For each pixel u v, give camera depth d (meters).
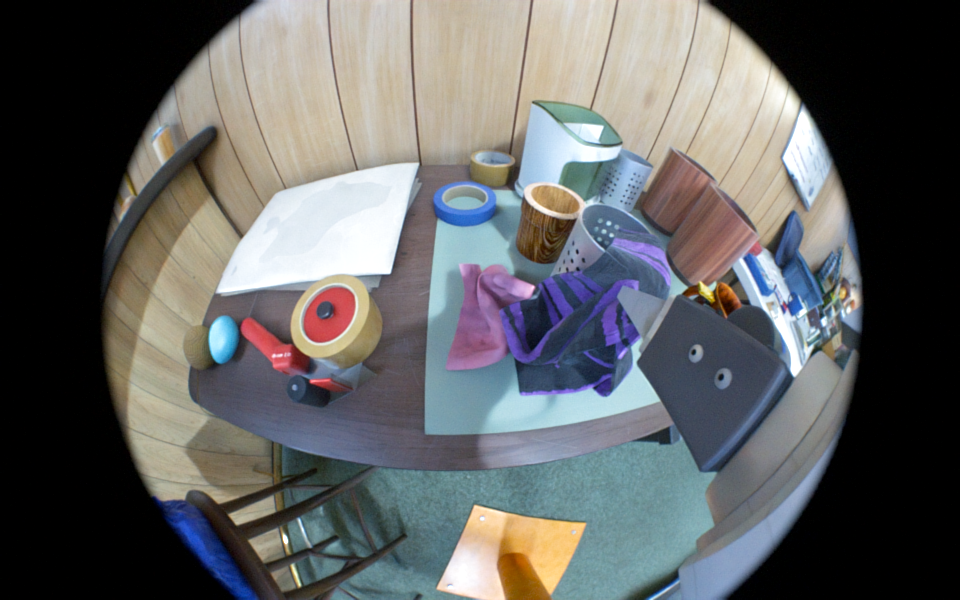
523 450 0.213
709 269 0.281
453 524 0.643
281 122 0.294
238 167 0.335
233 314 0.258
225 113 0.167
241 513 0.260
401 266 0.324
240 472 0.375
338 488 0.443
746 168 0.337
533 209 0.264
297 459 0.683
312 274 0.287
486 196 0.379
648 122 0.359
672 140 0.382
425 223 0.374
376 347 0.261
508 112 0.395
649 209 0.417
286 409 0.206
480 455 0.209
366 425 0.214
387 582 0.428
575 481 0.749
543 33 0.215
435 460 0.203
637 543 0.529
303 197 0.402
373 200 0.378
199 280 0.357
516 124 0.422
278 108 0.257
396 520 0.626
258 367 0.225
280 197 0.406
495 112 0.395
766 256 0.580
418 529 0.616
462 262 0.330
